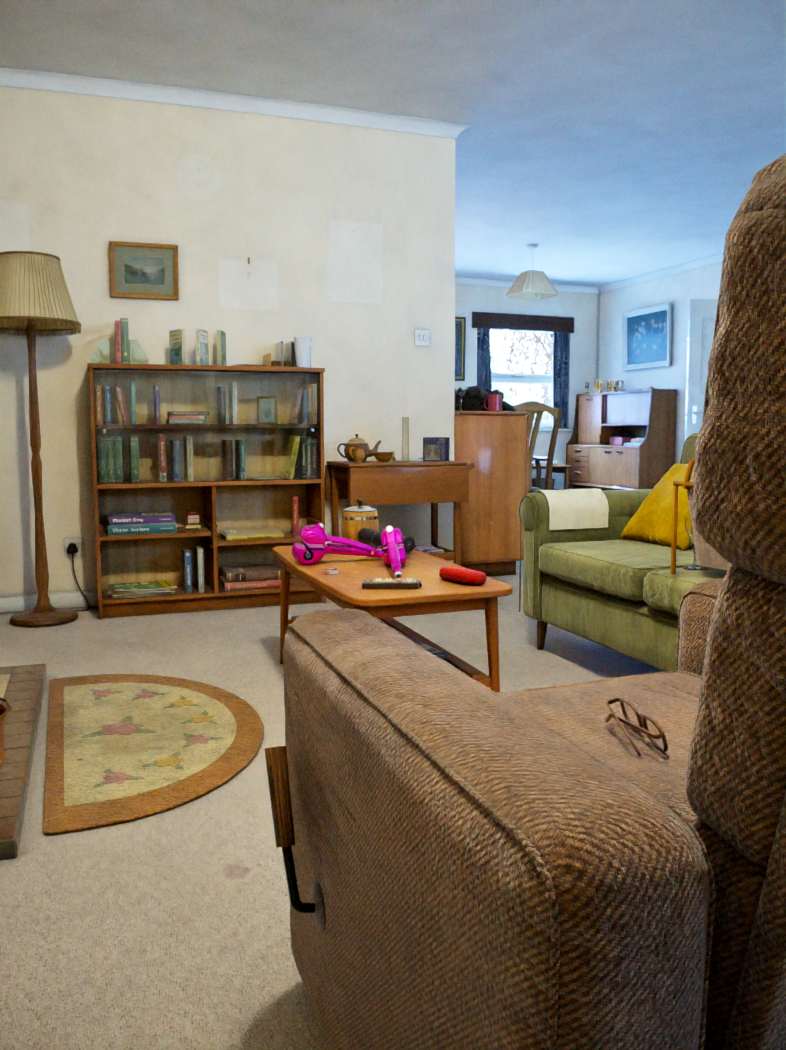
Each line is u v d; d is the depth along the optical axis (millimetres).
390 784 734
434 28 3312
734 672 555
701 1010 553
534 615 3149
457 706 751
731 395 504
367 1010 831
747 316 488
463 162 5021
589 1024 508
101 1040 1132
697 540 2301
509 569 4938
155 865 1615
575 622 2906
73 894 1506
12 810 1747
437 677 847
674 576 2378
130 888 1530
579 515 3134
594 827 532
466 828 601
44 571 3708
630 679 1307
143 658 3121
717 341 519
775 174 474
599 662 3059
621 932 504
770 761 532
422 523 4608
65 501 3951
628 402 8585
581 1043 510
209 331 4099
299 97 4017
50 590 3969
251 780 2023
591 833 528
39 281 3461
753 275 480
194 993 1236
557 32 3337
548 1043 514
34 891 1513
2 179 3703
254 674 2918
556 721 1106
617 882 509
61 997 1220
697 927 529
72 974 1275
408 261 4418
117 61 3580
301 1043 1133
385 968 767
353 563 2657
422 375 4515
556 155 4880
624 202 5881
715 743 575
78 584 3991
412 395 4507
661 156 4871
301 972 1135
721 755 570
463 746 673
